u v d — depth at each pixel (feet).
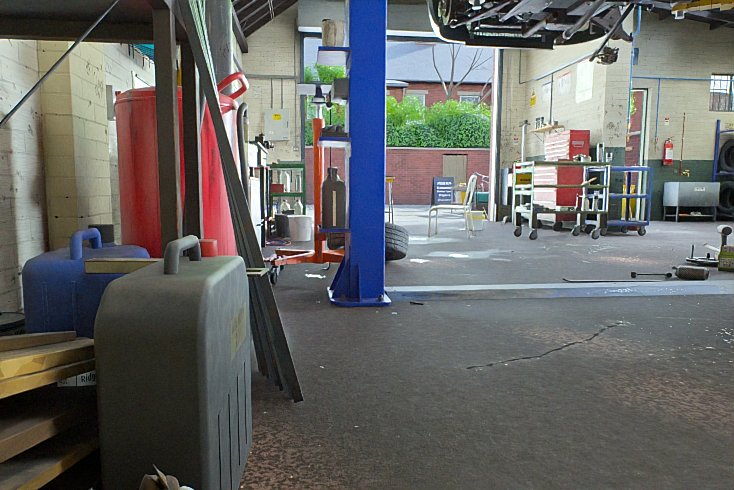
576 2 11.852
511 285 9.398
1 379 1.940
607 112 21.954
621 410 4.348
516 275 11.161
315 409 4.342
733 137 31.503
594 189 22.688
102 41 4.780
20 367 2.068
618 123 22.068
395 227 11.934
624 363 5.527
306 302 8.424
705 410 4.356
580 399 4.573
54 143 6.241
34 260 3.942
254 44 27.536
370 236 8.399
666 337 6.510
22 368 2.083
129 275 2.553
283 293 9.139
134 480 2.347
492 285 9.390
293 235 18.311
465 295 8.803
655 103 30.651
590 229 21.939
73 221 6.364
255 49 27.569
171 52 3.939
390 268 12.069
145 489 1.988
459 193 37.953
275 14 26.758
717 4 10.866
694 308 8.115
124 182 5.409
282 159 28.365
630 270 11.924
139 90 5.199
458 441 3.802
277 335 4.382
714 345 6.183
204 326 2.324
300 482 3.262
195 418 2.336
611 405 4.449
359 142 8.213
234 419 3.010
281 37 27.664
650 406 4.431
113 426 2.313
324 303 8.357
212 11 7.535
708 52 30.710
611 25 12.785
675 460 3.548
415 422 4.108
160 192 4.038
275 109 27.624
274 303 4.350
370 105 8.171
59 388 3.250
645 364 5.499
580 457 3.582
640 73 30.337
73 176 6.308
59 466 2.320
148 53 9.606
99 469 2.948
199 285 2.424
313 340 6.316
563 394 4.683
